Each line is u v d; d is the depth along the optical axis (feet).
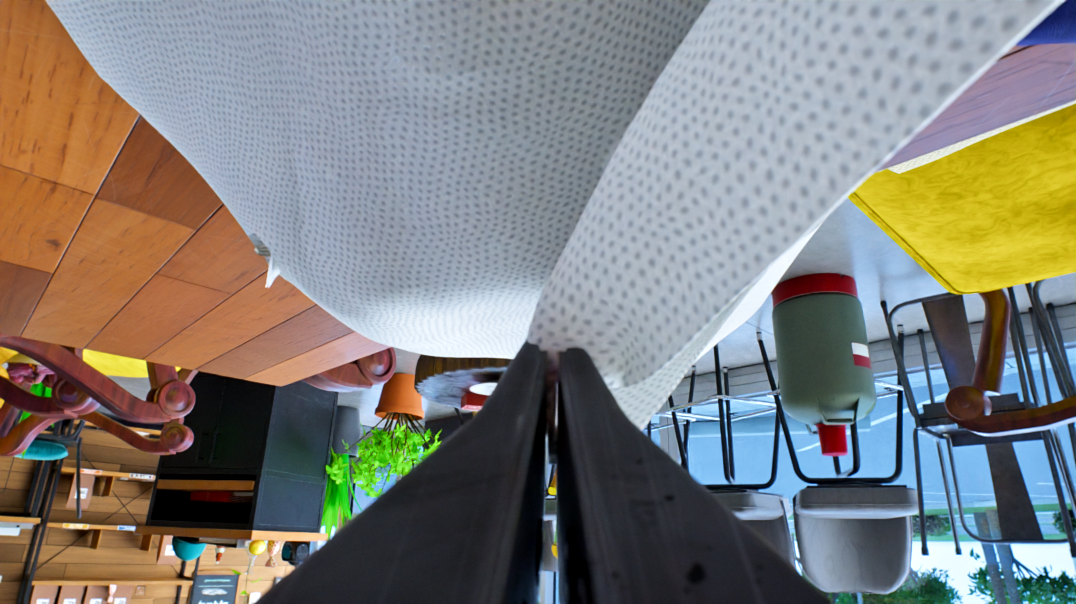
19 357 4.920
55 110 0.615
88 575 16.813
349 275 0.494
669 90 0.264
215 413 10.883
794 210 0.219
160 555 17.410
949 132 0.610
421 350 0.691
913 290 7.379
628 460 0.201
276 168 0.477
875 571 8.126
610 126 0.370
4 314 1.231
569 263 0.302
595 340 0.296
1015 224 2.870
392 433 11.158
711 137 0.242
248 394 10.804
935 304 7.122
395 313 0.518
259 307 1.148
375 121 0.379
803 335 6.844
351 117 0.390
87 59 0.536
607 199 0.286
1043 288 7.206
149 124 0.635
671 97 0.262
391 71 0.342
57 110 0.615
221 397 10.965
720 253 0.248
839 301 6.838
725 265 0.247
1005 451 7.516
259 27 0.400
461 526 0.169
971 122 0.594
